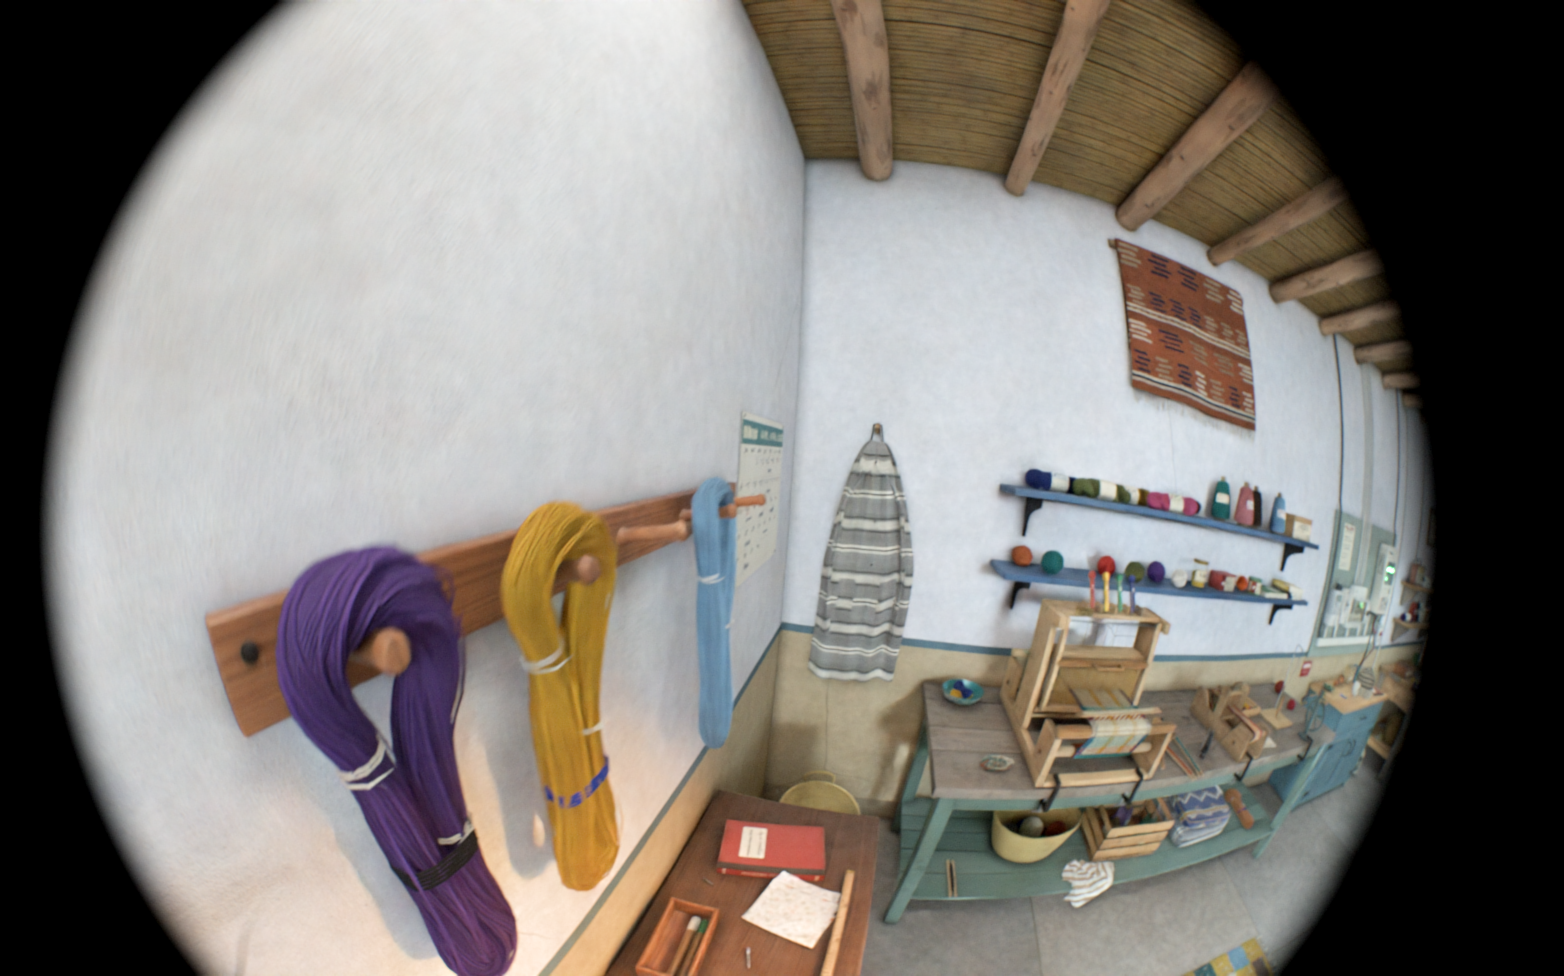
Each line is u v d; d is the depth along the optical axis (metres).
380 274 0.208
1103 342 1.302
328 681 0.147
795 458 1.743
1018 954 0.920
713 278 0.780
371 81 0.114
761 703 1.653
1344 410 0.664
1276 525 0.957
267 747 0.145
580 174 0.376
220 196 0.063
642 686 0.688
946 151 1.245
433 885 0.185
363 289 0.199
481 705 0.357
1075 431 1.409
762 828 0.986
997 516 1.554
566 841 0.357
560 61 0.269
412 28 0.107
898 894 1.203
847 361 1.627
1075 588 1.491
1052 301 1.343
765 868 0.851
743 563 1.174
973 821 1.542
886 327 1.563
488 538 0.343
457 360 0.300
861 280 1.555
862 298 1.567
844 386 1.647
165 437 0.082
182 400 0.090
